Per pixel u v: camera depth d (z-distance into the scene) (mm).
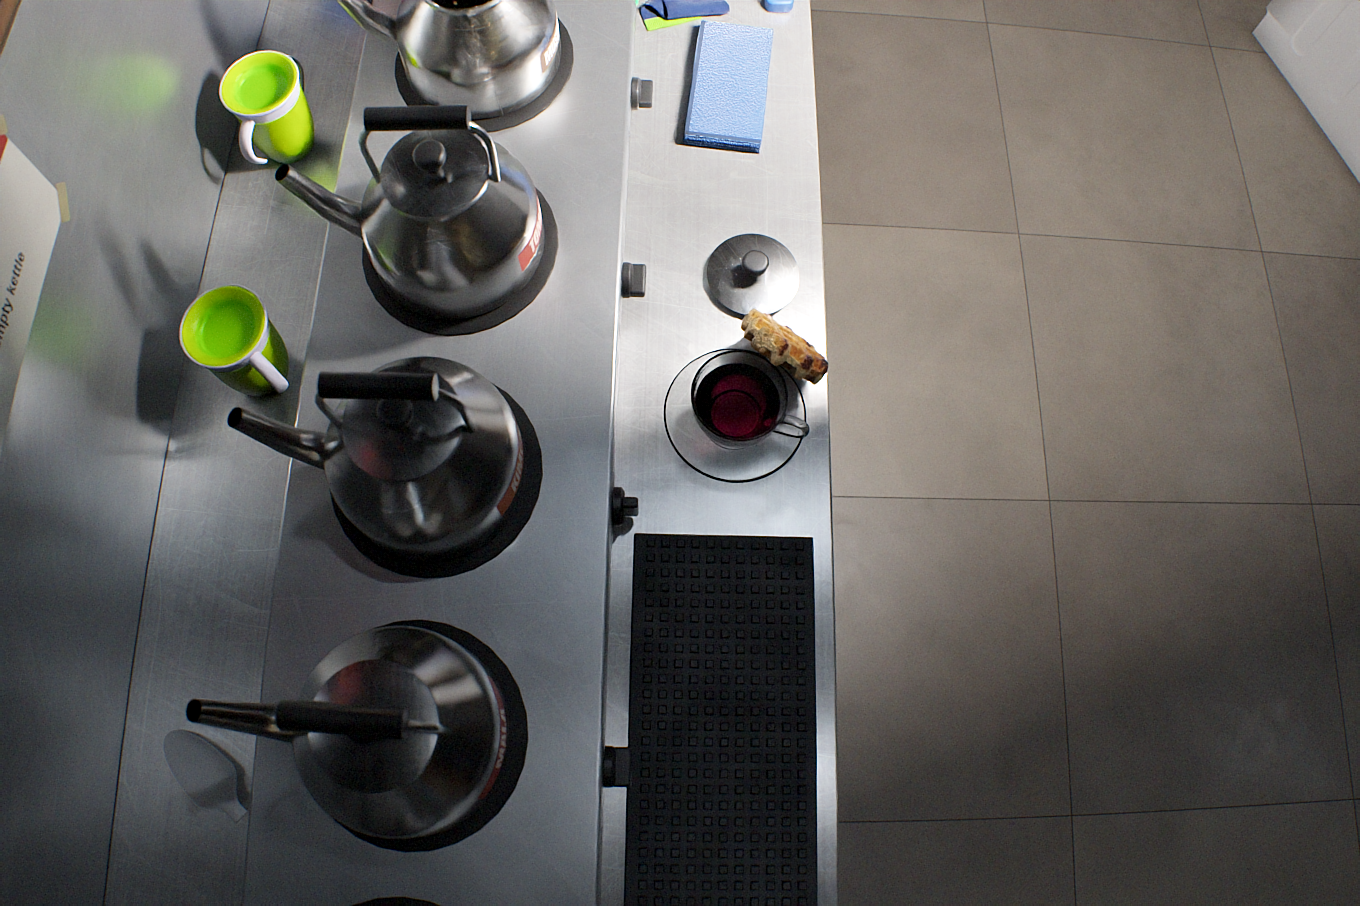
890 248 2084
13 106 675
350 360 923
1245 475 1945
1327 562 1889
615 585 928
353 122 1011
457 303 903
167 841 835
